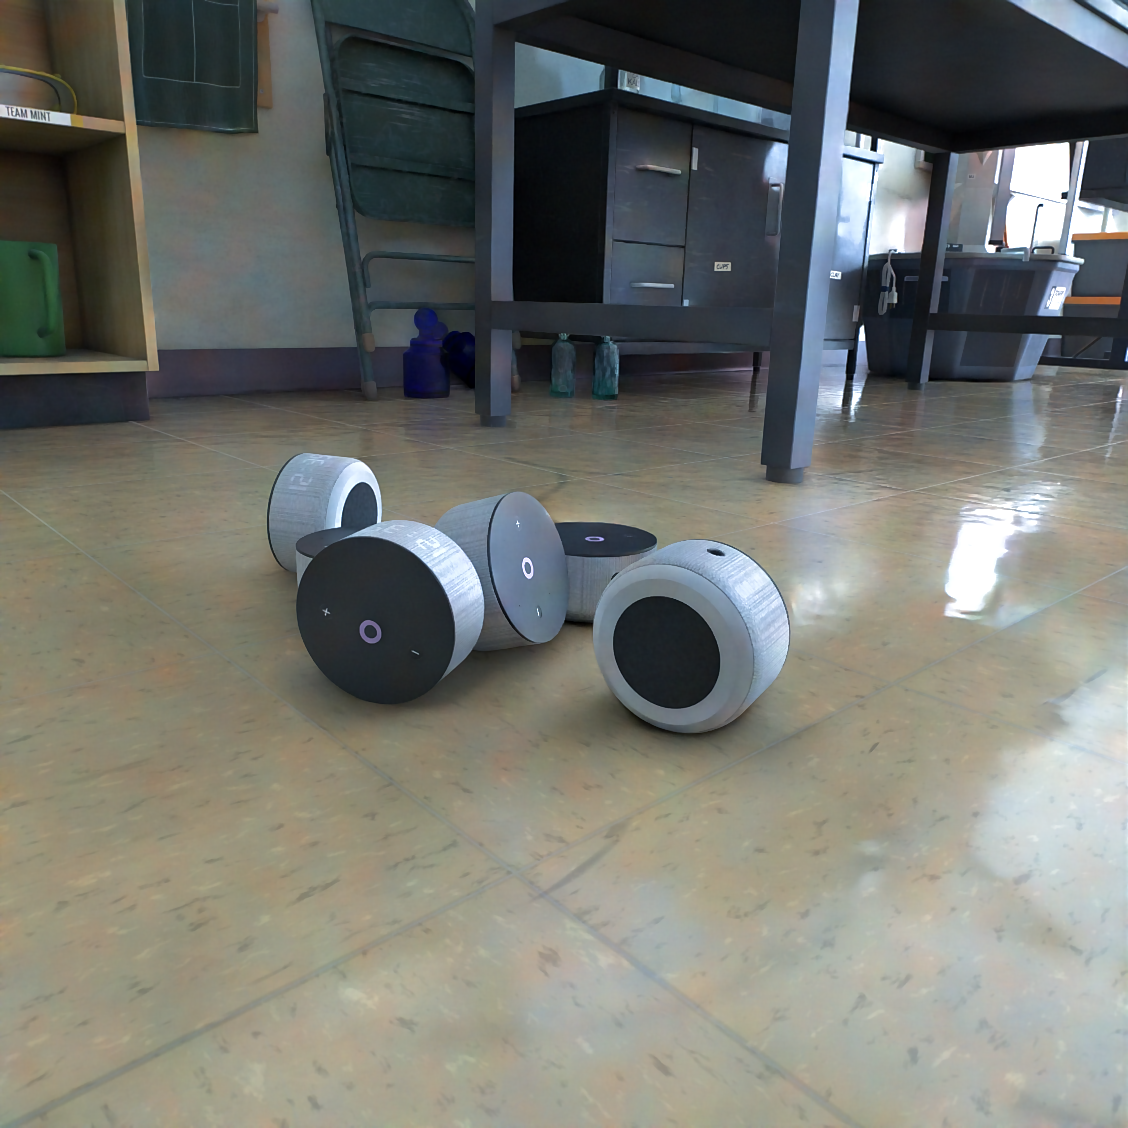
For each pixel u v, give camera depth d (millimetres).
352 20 2030
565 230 2252
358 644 511
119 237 1570
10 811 401
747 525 964
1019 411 2178
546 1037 286
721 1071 275
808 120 1087
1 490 1032
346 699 521
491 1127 254
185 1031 284
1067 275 3073
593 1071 274
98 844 379
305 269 2138
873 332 3319
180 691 526
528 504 590
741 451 1458
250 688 532
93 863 366
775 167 2516
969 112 2243
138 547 818
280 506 697
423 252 2338
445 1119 256
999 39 1641
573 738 482
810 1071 276
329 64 1952
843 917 346
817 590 748
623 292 2234
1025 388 2866
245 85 1866
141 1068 270
